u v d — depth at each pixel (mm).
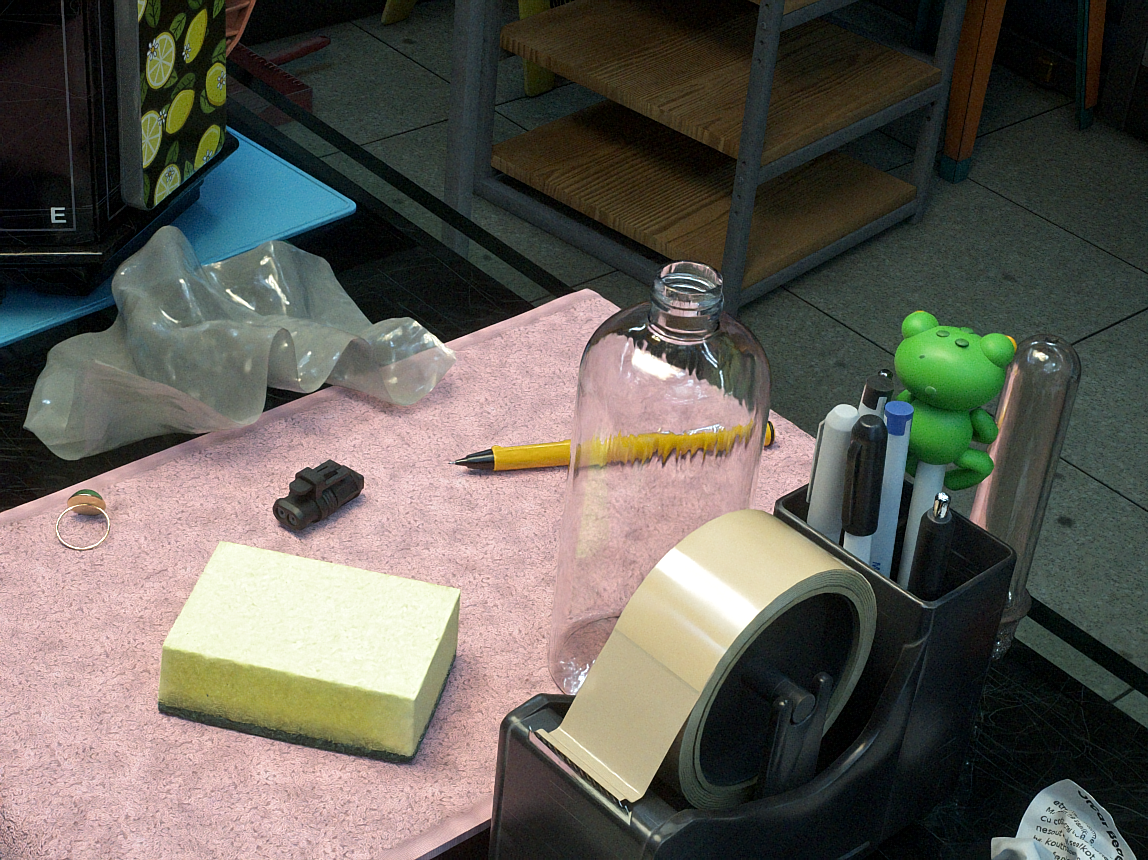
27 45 844
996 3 3192
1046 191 3319
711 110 2863
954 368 647
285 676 696
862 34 3119
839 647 658
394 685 694
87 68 856
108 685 727
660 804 605
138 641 748
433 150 3249
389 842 679
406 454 856
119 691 725
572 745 619
